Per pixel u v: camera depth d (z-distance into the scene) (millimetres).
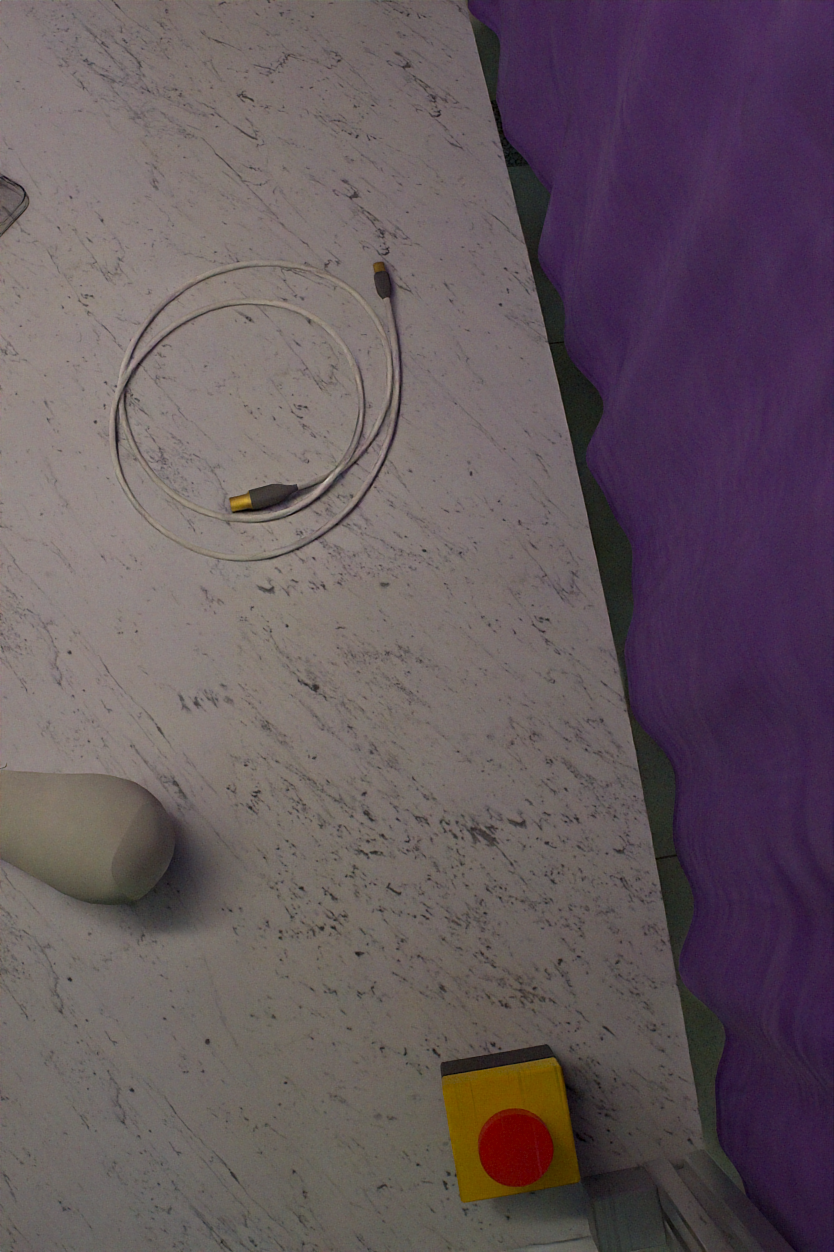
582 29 489
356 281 636
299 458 610
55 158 660
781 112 277
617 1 402
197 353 625
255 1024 541
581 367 617
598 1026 540
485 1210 519
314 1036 539
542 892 556
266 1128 529
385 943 550
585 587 593
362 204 649
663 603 507
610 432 546
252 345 626
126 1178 522
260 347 626
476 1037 539
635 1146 526
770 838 395
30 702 578
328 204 649
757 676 380
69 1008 542
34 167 658
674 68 352
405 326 629
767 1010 404
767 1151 438
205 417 616
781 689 364
